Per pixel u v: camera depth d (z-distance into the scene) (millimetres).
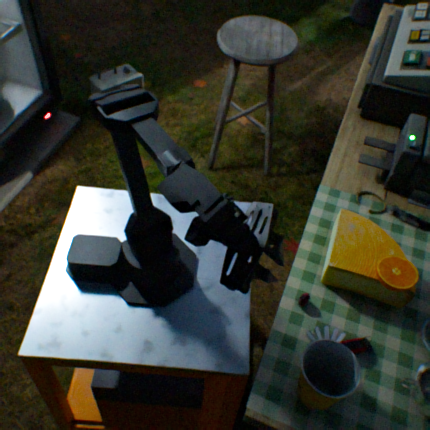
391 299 929
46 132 2250
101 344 1013
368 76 1266
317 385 826
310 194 2152
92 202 1258
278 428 783
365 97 1277
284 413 797
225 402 1130
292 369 845
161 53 2789
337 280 942
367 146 1236
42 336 1017
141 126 797
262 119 2471
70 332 1026
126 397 1359
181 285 1104
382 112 1273
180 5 3144
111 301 1078
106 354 1000
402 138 1118
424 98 1207
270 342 874
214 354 1013
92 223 1214
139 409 1379
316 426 788
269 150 2098
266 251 816
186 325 1051
